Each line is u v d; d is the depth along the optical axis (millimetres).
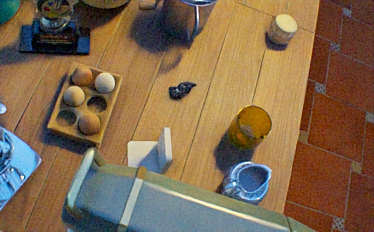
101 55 1005
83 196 515
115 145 917
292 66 1119
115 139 923
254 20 1158
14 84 923
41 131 892
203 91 1024
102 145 911
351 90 2336
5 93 909
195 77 1036
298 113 1059
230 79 1056
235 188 865
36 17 1010
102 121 900
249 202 868
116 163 901
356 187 2075
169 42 1065
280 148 1004
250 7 1177
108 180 527
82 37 1002
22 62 950
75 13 1040
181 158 939
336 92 2304
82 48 989
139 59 1023
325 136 2163
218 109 1012
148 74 1011
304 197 1988
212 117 1000
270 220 547
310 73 2317
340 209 2002
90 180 526
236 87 1050
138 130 944
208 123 990
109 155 905
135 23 1066
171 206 524
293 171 2035
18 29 985
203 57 1067
